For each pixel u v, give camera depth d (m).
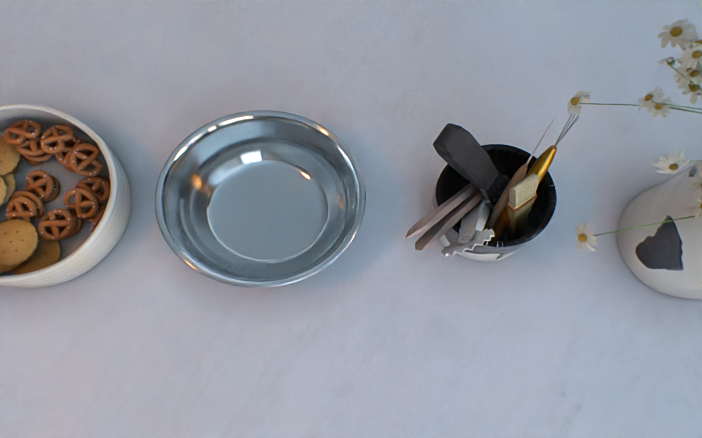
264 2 0.801
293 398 0.708
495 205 0.686
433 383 0.708
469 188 0.684
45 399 0.712
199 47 0.790
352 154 0.696
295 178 0.755
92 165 0.755
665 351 0.711
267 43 0.790
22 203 0.729
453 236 0.676
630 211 0.720
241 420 0.704
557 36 0.786
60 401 0.711
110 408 0.709
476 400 0.704
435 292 0.728
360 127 0.767
